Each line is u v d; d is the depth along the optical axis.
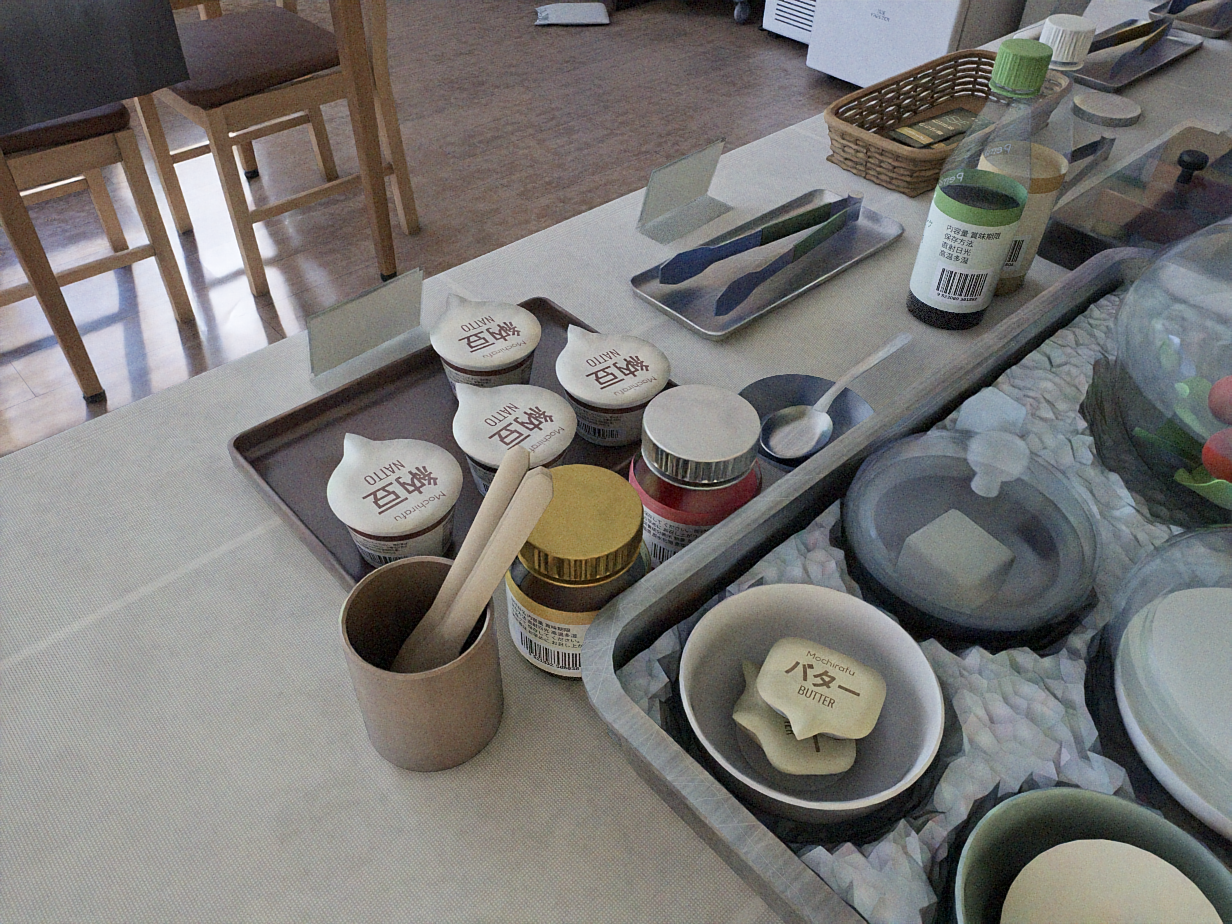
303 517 0.525
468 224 2.321
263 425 0.557
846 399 0.591
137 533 0.519
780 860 0.330
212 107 1.795
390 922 0.373
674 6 3.553
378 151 1.923
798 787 0.396
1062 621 0.452
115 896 0.377
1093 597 0.442
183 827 0.399
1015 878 0.363
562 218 2.355
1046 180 0.649
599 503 0.417
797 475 0.472
